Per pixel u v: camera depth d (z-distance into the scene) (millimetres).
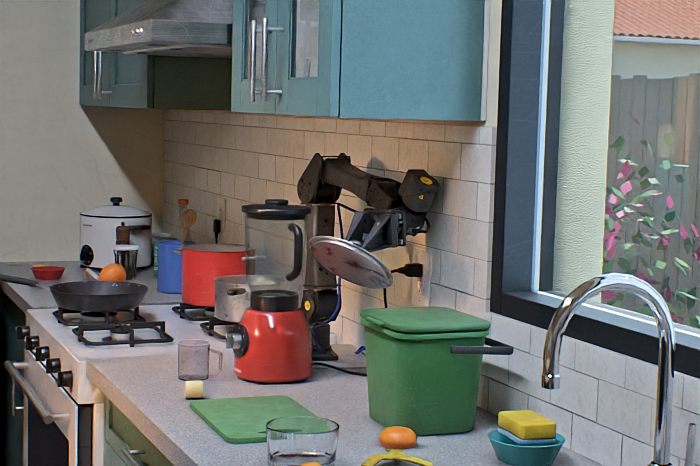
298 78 2581
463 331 2429
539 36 2464
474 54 2521
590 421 2191
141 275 4344
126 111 4733
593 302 2386
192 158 4442
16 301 3901
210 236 4254
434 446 2244
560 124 2553
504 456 2138
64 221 4686
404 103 2474
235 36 2944
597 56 2570
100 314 3422
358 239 2618
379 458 2101
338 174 2846
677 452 1972
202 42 2963
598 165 2596
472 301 2577
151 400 2530
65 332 3282
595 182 2598
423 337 2271
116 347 3101
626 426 2095
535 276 2513
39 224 4653
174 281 3942
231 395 2593
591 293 1772
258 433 2256
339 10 2405
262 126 3754
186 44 3013
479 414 2490
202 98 3780
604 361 2151
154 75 3719
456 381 2318
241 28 2903
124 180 4756
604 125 2592
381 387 2370
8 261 4623
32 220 4642
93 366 2849
